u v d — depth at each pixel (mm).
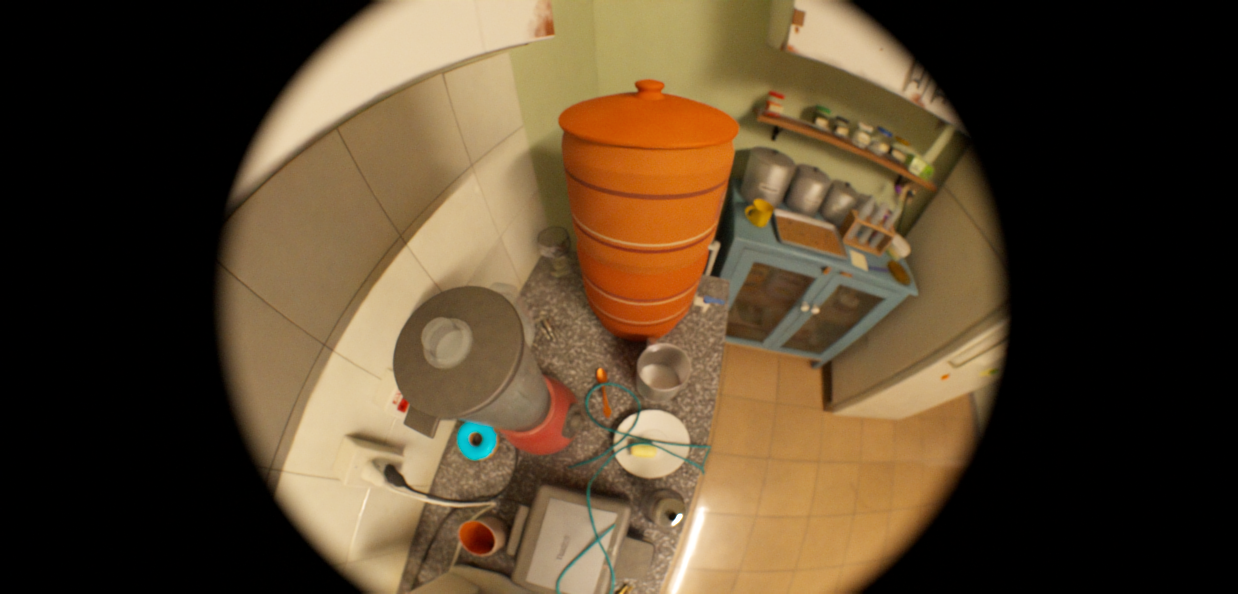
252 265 138
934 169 540
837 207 842
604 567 324
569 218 1011
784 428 1272
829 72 550
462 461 517
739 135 903
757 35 547
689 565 896
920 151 580
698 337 684
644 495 480
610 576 316
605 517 382
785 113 754
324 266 234
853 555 738
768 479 1122
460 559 374
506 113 487
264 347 159
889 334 901
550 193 818
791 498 1037
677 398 600
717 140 270
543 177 749
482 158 477
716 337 681
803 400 1349
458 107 362
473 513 446
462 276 527
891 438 1100
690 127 272
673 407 589
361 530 259
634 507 466
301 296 207
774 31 454
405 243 366
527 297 769
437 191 398
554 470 516
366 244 293
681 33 624
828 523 902
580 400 606
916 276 762
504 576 351
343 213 243
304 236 197
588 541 355
